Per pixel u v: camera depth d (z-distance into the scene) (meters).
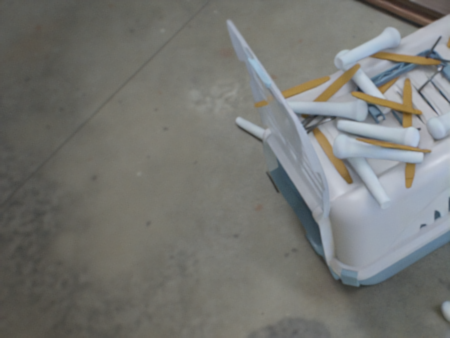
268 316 1.177
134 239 1.279
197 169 1.352
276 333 1.159
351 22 1.528
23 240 1.298
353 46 1.490
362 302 1.176
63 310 1.215
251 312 1.183
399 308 1.165
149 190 1.335
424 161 0.971
